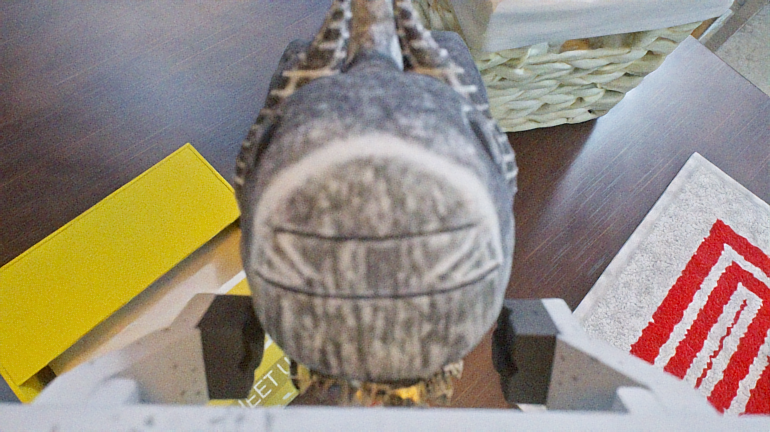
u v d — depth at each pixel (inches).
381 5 4.14
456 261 2.94
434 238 2.85
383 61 3.97
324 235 2.83
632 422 2.48
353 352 3.13
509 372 4.03
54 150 12.88
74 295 8.31
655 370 3.36
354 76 3.38
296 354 3.39
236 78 14.42
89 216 8.87
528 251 13.28
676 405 3.02
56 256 8.53
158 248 8.78
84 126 13.25
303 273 2.92
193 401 3.86
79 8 14.78
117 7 14.95
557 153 14.66
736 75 16.78
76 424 2.36
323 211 2.81
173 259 8.74
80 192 12.51
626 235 13.82
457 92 3.48
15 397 27.74
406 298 2.94
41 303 8.20
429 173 2.84
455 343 3.26
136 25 14.77
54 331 8.05
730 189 14.65
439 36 4.93
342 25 3.64
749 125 15.95
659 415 2.56
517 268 13.04
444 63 3.73
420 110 3.06
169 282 9.32
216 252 9.66
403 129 2.95
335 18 3.61
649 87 16.12
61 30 14.39
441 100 3.20
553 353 3.88
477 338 3.45
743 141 15.66
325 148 2.90
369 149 2.87
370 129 2.93
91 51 14.22
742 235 14.06
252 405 7.93
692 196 14.40
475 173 2.98
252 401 7.96
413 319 3.01
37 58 13.92
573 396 3.75
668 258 13.49
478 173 2.99
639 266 13.29
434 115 3.06
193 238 8.93
